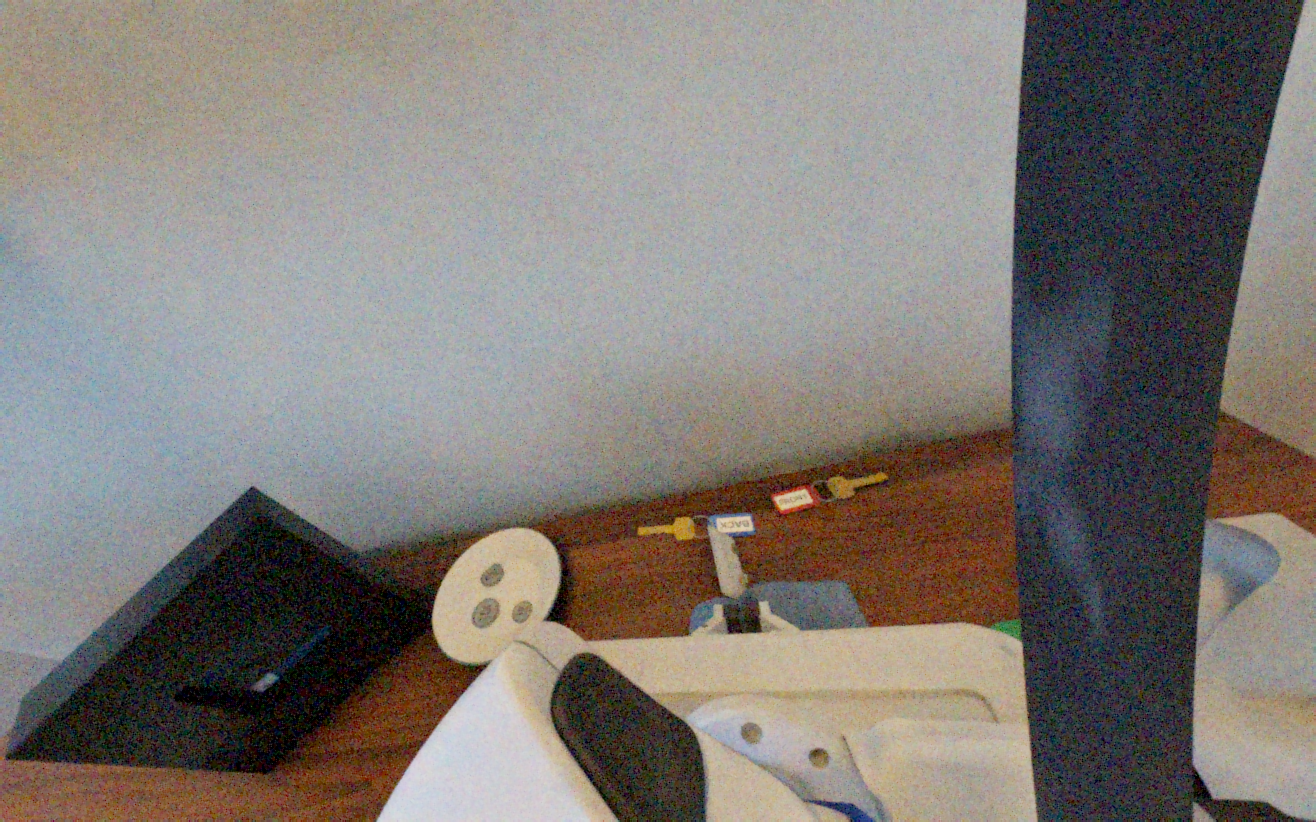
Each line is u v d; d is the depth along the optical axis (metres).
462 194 0.202
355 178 0.192
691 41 0.172
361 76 0.168
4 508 0.317
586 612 0.296
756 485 0.352
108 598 0.427
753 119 0.195
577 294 0.248
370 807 0.234
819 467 0.353
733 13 0.168
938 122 0.205
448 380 0.282
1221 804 0.087
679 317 0.268
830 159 0.212
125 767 0.276
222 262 0.211
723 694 0.134
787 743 0.104
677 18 0.167
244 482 0.329
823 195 0.224
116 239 0.198
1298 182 0.254
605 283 0.245
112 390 0.256
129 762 0.199
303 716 0.262
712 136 0.198
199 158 0.180
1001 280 0.279
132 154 0.176
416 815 0.063
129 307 0.221
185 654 0.200
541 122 0.186
